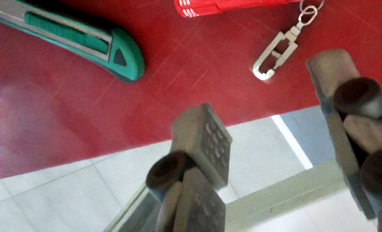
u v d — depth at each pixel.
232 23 0.226
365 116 0.094
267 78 0.228
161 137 0.258
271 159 1.258
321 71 0.113
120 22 0.240
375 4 0.207
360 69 0.219
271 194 0.338
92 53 0.236
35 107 0.273
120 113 0.260
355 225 0.288
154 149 1.338
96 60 0.236
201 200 0.097
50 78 0.263
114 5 0.238
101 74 0.254
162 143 1.324
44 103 0.270
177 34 0.235
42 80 0.265
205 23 0.229
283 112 0.236
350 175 0.082
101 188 1.437
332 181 0.303
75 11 0.237
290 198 0.315
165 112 0.252
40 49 0.258
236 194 1.324
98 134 0.268
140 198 0.522
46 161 0.285
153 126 0.257
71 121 0.270
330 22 0.215
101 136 0.268
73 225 1.523
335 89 0.105
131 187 1.407
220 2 0.203
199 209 0.096
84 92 0.261
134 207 0.503
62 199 1.494
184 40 0.235
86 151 0.275
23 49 0.261
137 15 0.237
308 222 0.295
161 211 0.096
